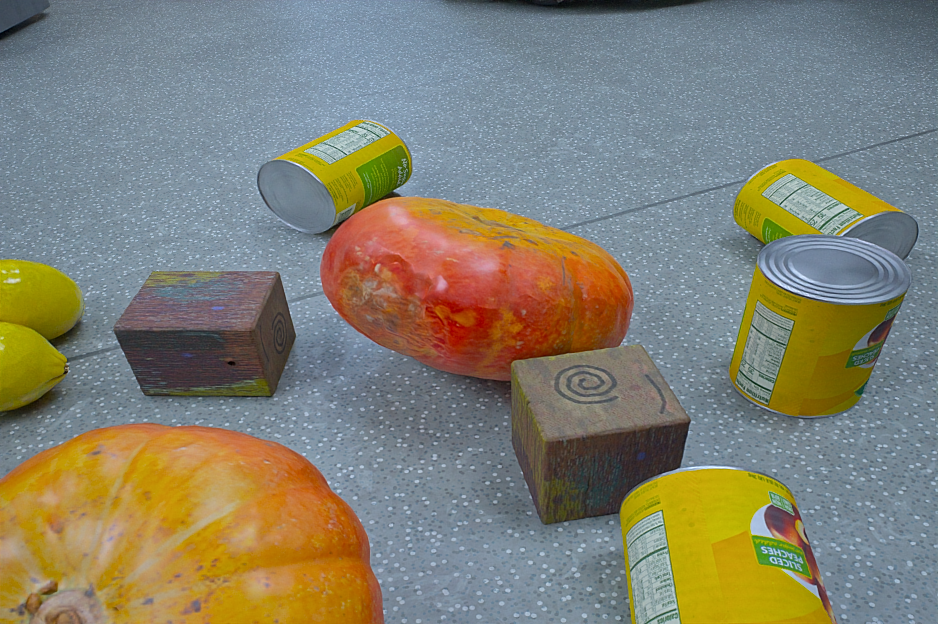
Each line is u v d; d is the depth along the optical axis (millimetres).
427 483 446
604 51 1065
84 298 604
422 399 503
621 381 405
